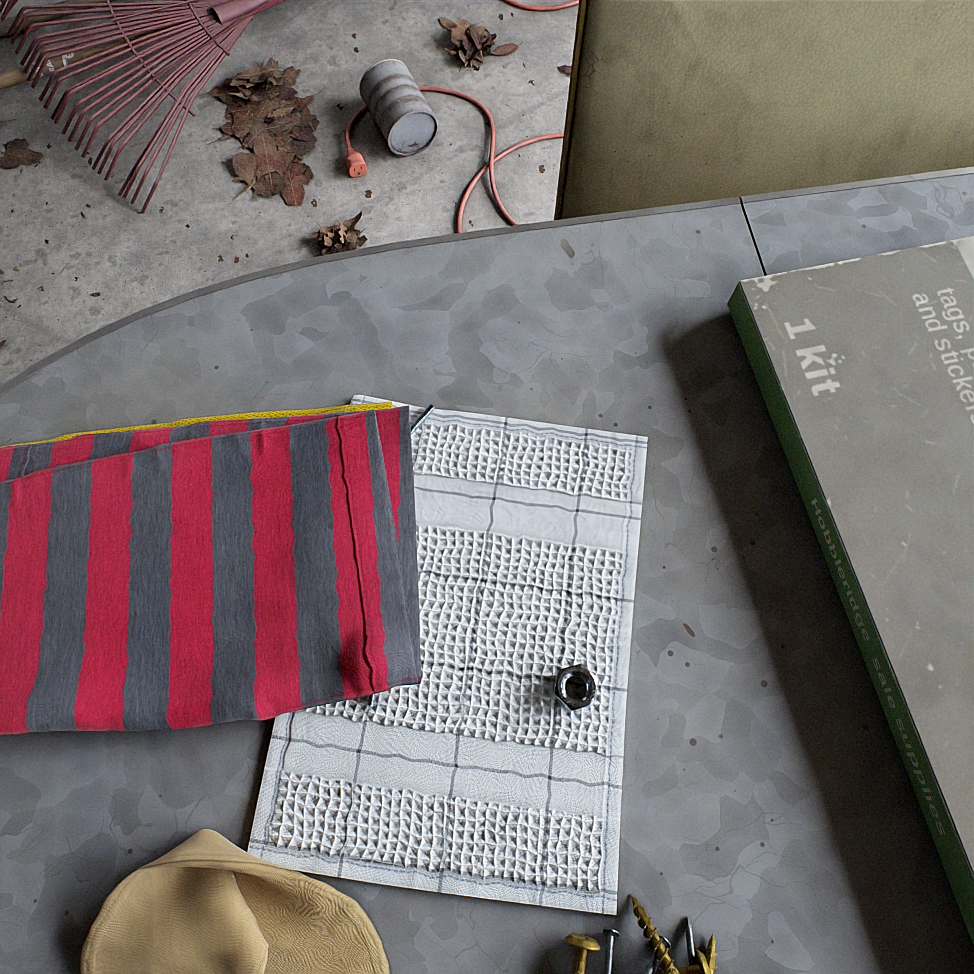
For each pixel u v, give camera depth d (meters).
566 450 0.449
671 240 0.504
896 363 0.440
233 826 0.383
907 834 0.383
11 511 0.425
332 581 0.410
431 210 1.440
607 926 0.369
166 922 0.358
